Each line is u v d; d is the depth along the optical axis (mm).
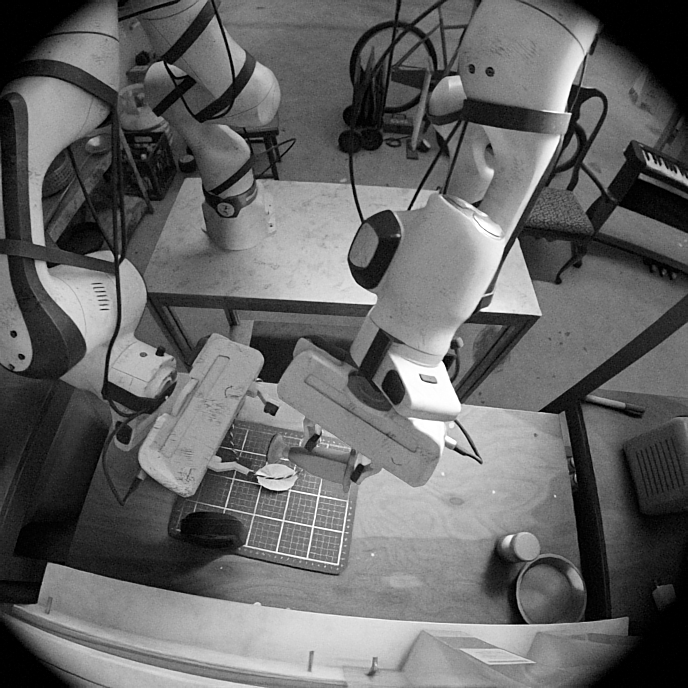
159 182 2156
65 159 1461
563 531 604
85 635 361
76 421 693
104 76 295
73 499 706
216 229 849
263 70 572
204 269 842
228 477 631
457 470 655
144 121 2164
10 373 541
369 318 363
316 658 409
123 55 2182
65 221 1448
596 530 585
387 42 3757
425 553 584
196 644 410
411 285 322
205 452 420
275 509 608
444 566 575
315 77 3178
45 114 261
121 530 580
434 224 310
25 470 487
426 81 2165
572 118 1563
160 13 416
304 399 423
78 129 295
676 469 504
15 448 483
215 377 465
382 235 359
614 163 2735
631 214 2390
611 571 533
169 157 2245
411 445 389
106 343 415
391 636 424
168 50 477
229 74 541
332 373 401
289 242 896
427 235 313
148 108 2183
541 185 369
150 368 420
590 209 1694
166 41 463
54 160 1557
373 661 384
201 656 374
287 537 587
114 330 389
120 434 439
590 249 2164
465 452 381
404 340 334
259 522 597
